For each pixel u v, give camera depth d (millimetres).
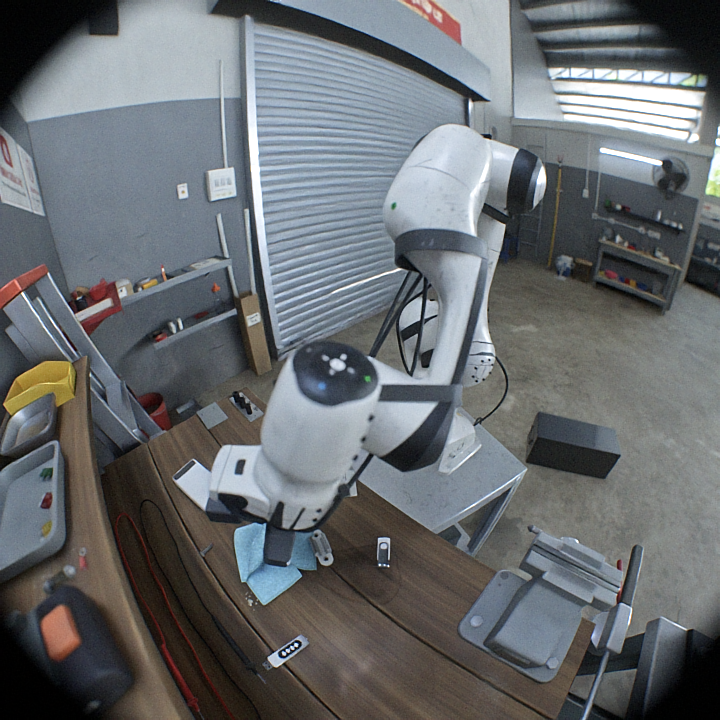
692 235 4109
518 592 316
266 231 1932
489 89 2710
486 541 1136
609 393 1902
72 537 161
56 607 88
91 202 1038
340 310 2740
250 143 1510
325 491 262
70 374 352
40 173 754
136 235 1331
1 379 292
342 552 430
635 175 3016
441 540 440
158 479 529
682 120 3696
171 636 272
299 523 273
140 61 820
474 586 364
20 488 182
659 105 3670
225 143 1451
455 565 399
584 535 1053
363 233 2610
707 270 5399
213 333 1990
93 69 685
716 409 1545
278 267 2116
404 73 2092
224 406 737
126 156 1068
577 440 1312
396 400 297
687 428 1454
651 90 3389
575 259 4358
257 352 2164
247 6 980
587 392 1935
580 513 1158
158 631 272
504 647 237
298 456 224
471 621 303
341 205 2303
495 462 733
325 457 225
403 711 214
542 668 224
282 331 2361
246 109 1374
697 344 2545
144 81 902
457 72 2198
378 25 1391
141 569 355
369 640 306
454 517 616
